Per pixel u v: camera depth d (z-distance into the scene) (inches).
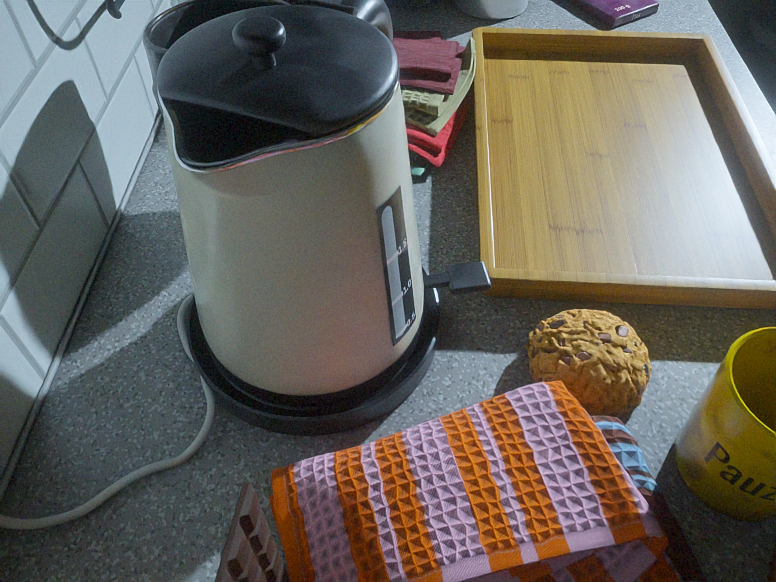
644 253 20.64
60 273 18.63
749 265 20.30
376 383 16.84
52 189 18.12
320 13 13.54
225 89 11.82
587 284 18.88
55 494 15.94
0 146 15.75
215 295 14.57
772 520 15.49
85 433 17.00
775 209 21.31
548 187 22.67
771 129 25.29
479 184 21.59
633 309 19.60
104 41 21.05
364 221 13.16
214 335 15.97
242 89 11.78
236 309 14.38
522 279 18.93
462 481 14.22
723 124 24.98
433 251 21.16
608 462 14.27
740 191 22.51
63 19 18.52
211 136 15.65
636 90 26.46
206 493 15.95
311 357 15.19
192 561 14.91
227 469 16.35
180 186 13.15
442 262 20.84
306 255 13.07
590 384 16.70
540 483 14.21
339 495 14.57
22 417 16.89
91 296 19.98
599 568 13.39
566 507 13.88
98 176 20.82
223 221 12.53
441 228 21.84
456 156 24.28
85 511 15.45
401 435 15.53
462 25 30.48
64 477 16.22
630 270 20.18
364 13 15.00
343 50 12.49
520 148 24.07
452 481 14.22
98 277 20.47
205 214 12.75
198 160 15.57
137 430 17.05
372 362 16.09
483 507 13.88
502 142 24.30
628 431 15.80
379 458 14.96
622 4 30.75
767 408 16.31
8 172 16.09
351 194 12.53
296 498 15.03
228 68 12.10
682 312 19.52
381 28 16.20
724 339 18.88
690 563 13.78
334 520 14.35
